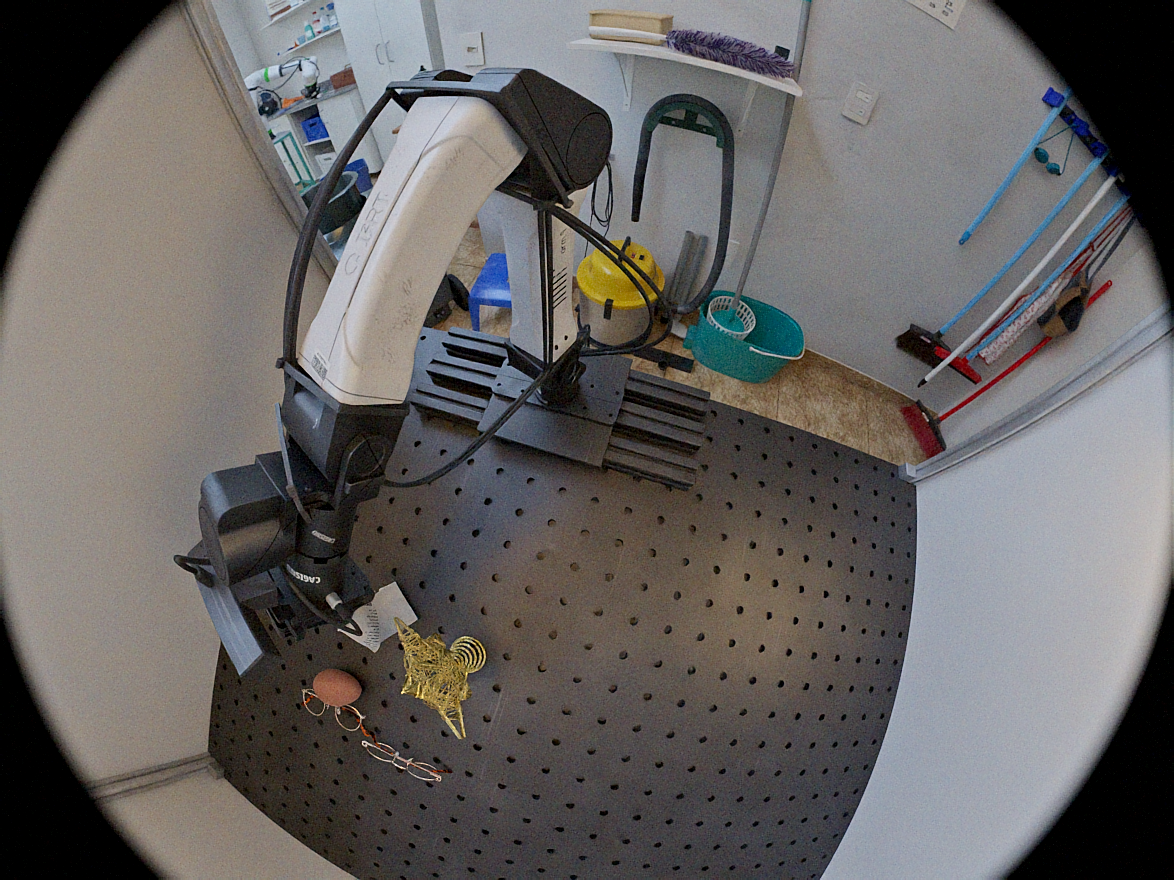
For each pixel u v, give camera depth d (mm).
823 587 480
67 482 129
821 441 578
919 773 245
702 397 560
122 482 220
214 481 140
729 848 310
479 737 397
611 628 465
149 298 213
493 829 333
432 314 1502
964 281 763
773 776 363
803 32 389
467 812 343
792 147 741
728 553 505
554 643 455
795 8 347
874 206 767
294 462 196
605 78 734
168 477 303
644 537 514
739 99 673
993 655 236
